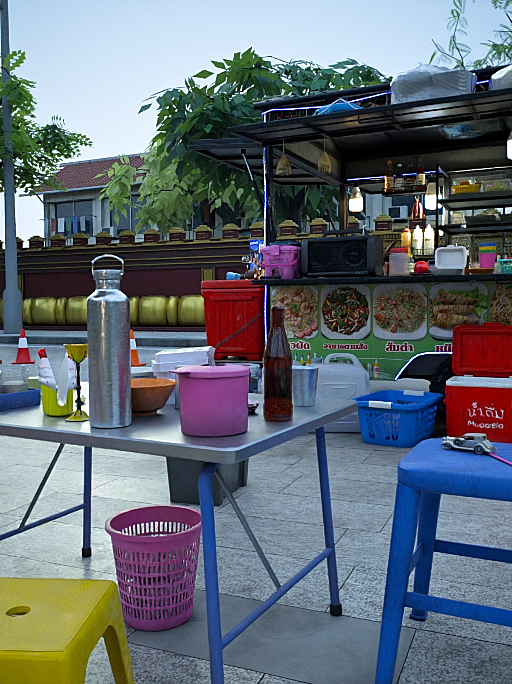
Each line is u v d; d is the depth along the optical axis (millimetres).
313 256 3933
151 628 1505
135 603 1504
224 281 4536
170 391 1364
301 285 4184
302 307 4189
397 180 5334
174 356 1524
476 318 3735
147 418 1332
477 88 3669
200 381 1130
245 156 4757
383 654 1253
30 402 1510
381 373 3990
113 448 1157
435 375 3877
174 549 1487
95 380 1222
